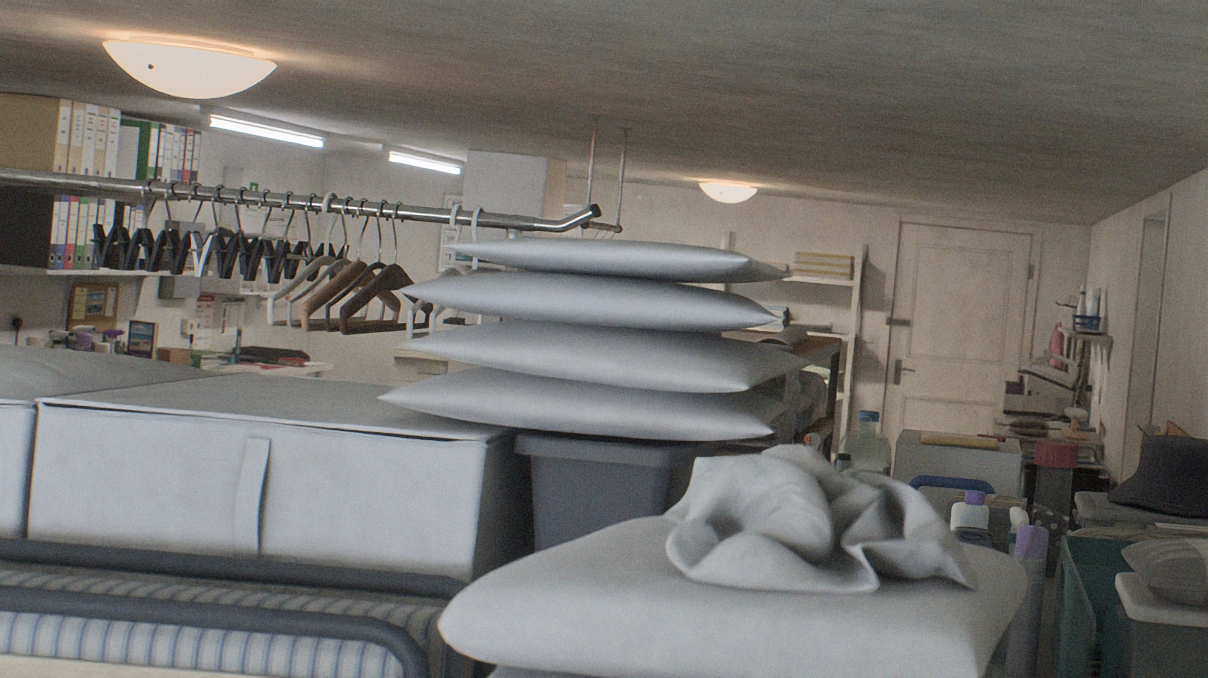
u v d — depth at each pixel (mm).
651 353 2042
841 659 1298
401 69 4540
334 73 4858
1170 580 2279
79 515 1961
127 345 8221
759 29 3090
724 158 7300
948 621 1328
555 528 2025
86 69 5588
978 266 11159
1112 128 4344
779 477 1441
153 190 2797
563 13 3120
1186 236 5733
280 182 10343
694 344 2125
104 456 1958
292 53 4375
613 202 11071
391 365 11031
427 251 11035
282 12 3507
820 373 10802
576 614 1316
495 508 2043
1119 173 5967
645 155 7642
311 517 1966
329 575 1848
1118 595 2601
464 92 5101
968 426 11162
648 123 5668
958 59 3253
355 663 1650
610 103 5008
